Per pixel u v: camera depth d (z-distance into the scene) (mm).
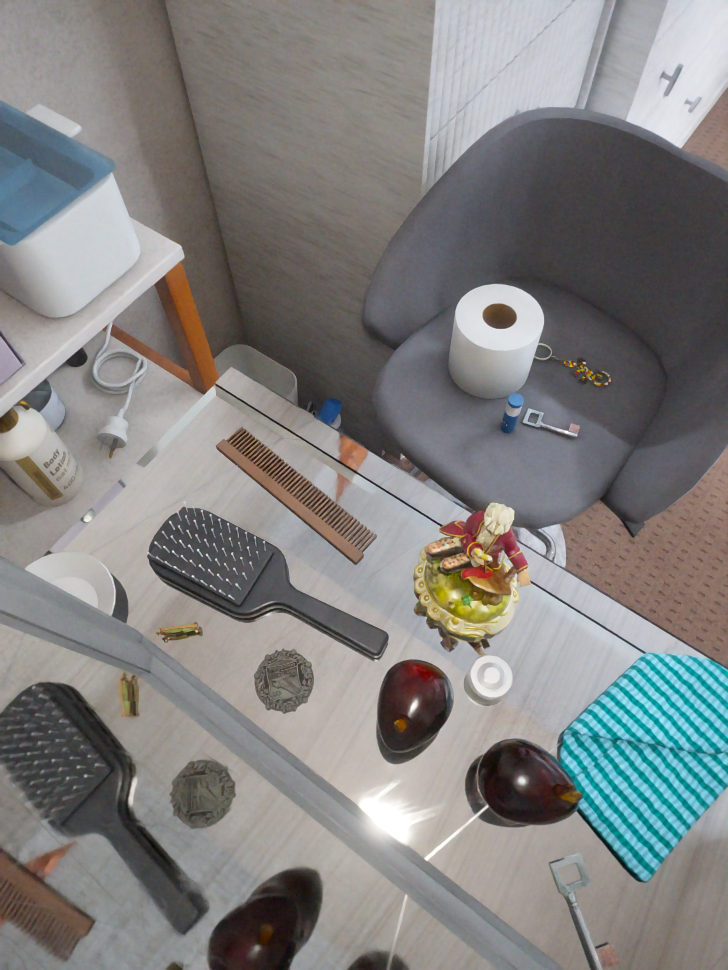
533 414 886
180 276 764
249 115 989
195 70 986
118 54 924
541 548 1475
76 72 887
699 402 814
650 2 1127
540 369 920
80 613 454
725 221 800
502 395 891
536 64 1036
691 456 774
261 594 591
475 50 848
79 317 687
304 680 566
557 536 1499
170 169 1108
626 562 1484
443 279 965
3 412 649
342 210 1021
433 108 838
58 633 377
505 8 855
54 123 652
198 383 928
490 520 465
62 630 384
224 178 1140
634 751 533
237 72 939
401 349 950
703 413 786
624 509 830
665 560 1486
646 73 1290
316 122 920
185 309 802
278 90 918
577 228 953
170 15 935
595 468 855
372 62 796
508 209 947
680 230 855
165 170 1101
